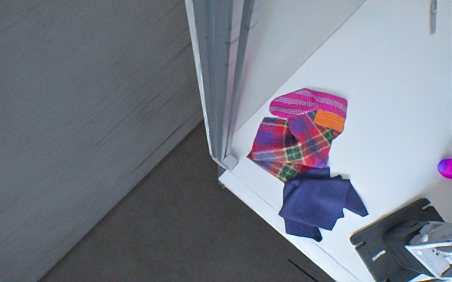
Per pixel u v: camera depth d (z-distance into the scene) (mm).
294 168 580
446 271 425
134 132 943
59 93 542
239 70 206
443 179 583
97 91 631
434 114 631
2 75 423
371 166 590
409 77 661
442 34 703
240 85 235
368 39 694
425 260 453
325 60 672
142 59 680
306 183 544
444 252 400
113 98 701
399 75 662
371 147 603
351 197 559
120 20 533
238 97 262
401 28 707
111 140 853
